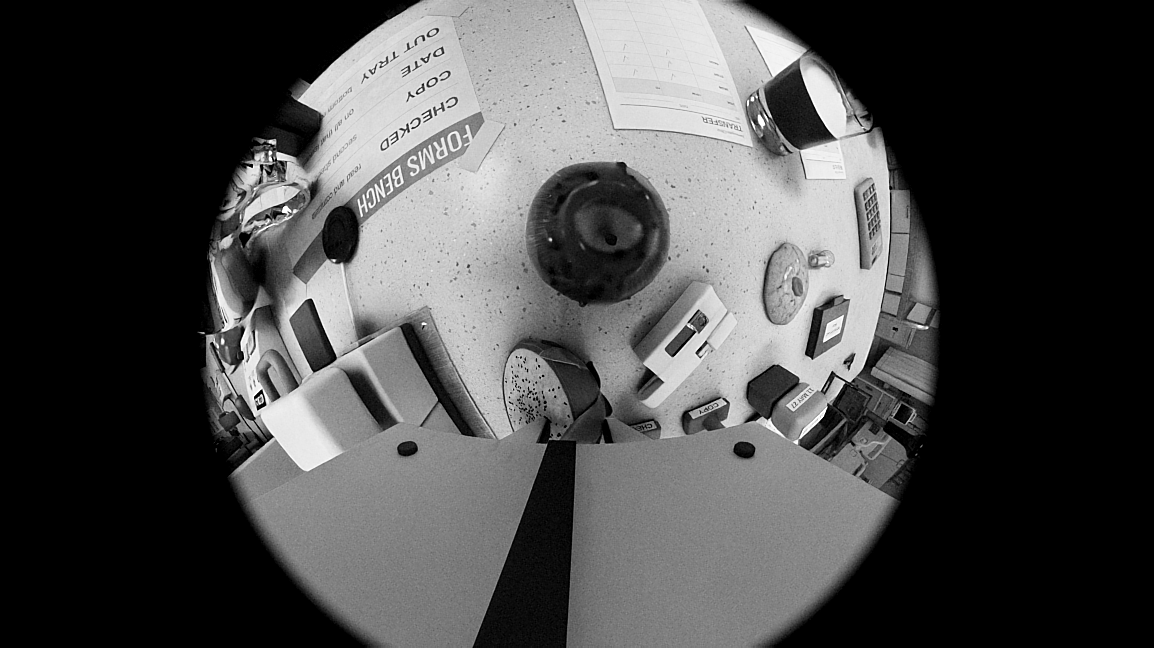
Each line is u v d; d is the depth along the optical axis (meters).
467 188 0.122
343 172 0.097
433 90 0.084
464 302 0.152
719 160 0.117
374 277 0.137
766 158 0.111
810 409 0.117
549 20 0.063
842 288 0.161
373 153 0.097
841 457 1.078
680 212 0.135
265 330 0.117
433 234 0.132
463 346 0.164
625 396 0.188
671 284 0.155
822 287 0.159
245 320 0.122
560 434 0.109
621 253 0.083
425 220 0.127
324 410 0.060
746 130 0.101
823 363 0.207
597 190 0.072
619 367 0.177
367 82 0.063
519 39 0.072
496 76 0.087
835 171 0.100
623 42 0.074
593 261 0.083
